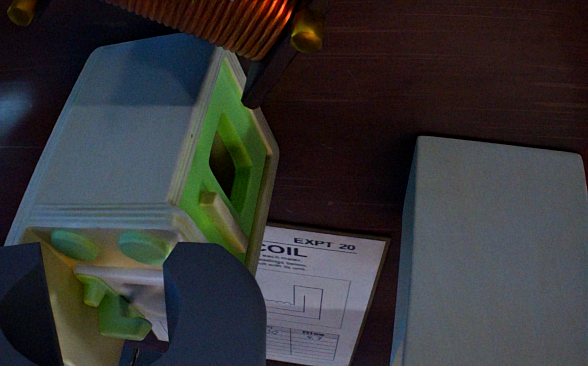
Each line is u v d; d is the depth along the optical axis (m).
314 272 0.399
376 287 0.411
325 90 0.251
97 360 0.232
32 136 0.320
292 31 0.138
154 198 0.185
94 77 0.235
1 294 0.116
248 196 0.253
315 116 0.267
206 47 0.223
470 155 0.254
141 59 0.231
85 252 0.197
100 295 0.217
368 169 0.294
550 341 0.202
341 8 0.212
